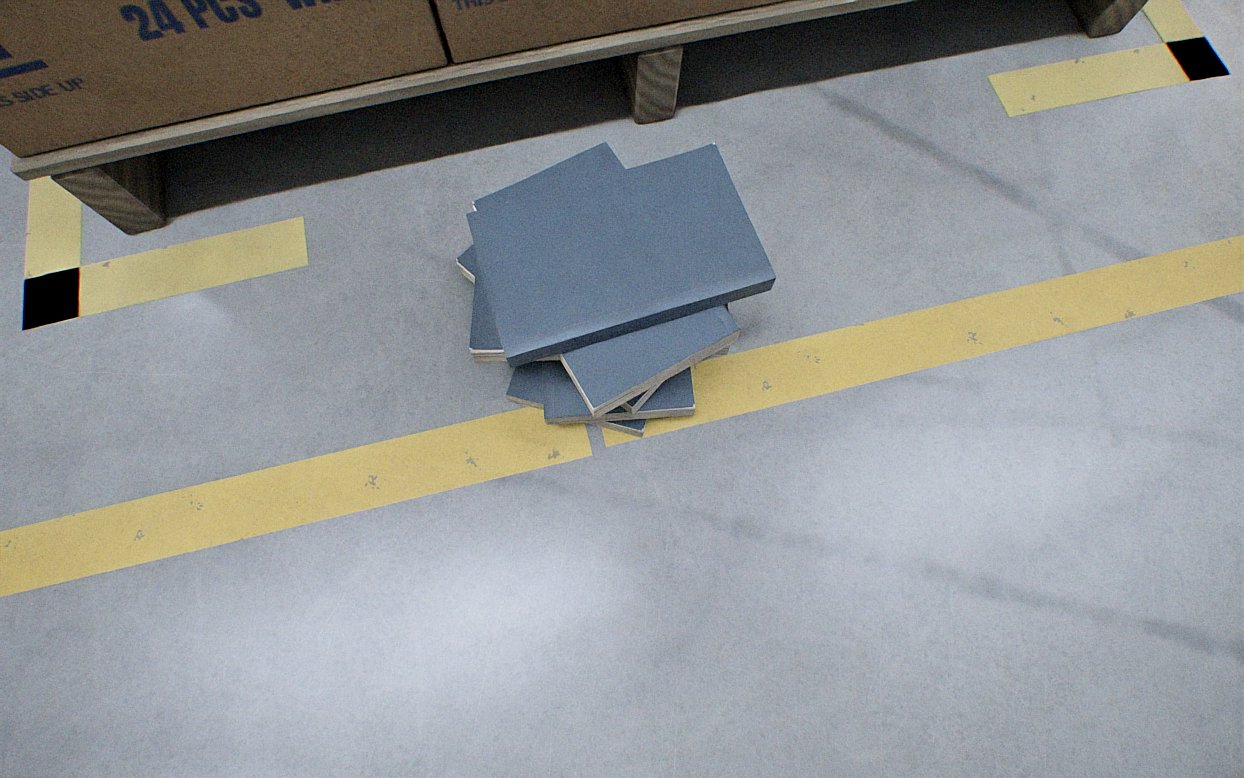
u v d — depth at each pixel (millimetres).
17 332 543
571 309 411
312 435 515
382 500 498
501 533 491
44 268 561
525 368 511
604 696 456
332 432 516
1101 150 597
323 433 515
